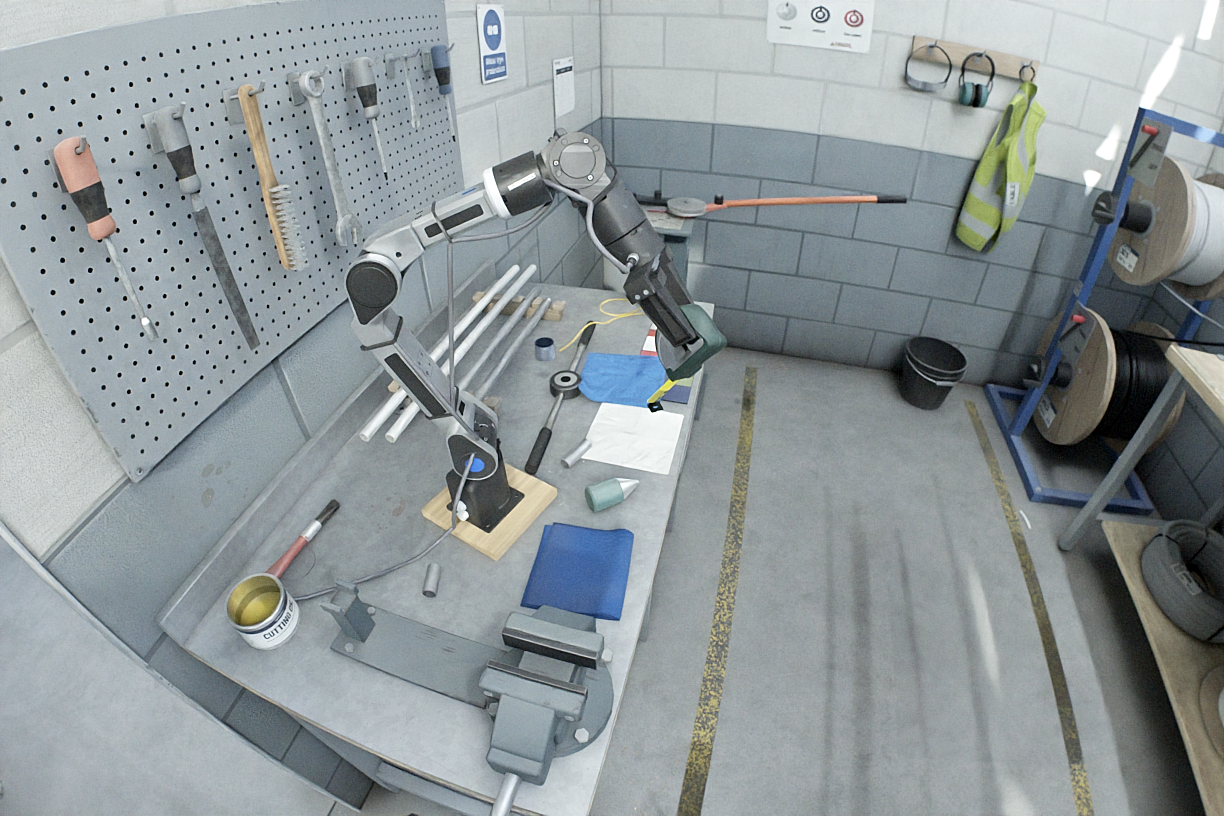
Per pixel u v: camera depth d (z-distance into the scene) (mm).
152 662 569
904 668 1371
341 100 785
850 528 1819
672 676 1420
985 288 2193
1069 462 1993
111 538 517
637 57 2082
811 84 1953
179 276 569
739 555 1756
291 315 779
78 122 398
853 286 2402
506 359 1083
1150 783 920
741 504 1939
